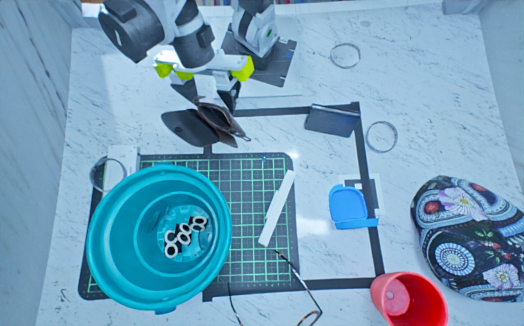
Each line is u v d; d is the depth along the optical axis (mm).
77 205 678
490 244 558
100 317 628
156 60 491
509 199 702
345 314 637
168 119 469
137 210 570
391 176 708
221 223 517
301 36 792
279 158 710
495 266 548
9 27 593
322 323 632
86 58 762
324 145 723
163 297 479
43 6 688
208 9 808
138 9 357
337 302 642
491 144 731
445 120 744
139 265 553
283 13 811
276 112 741
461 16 810
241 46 696
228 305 636
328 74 768
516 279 543
